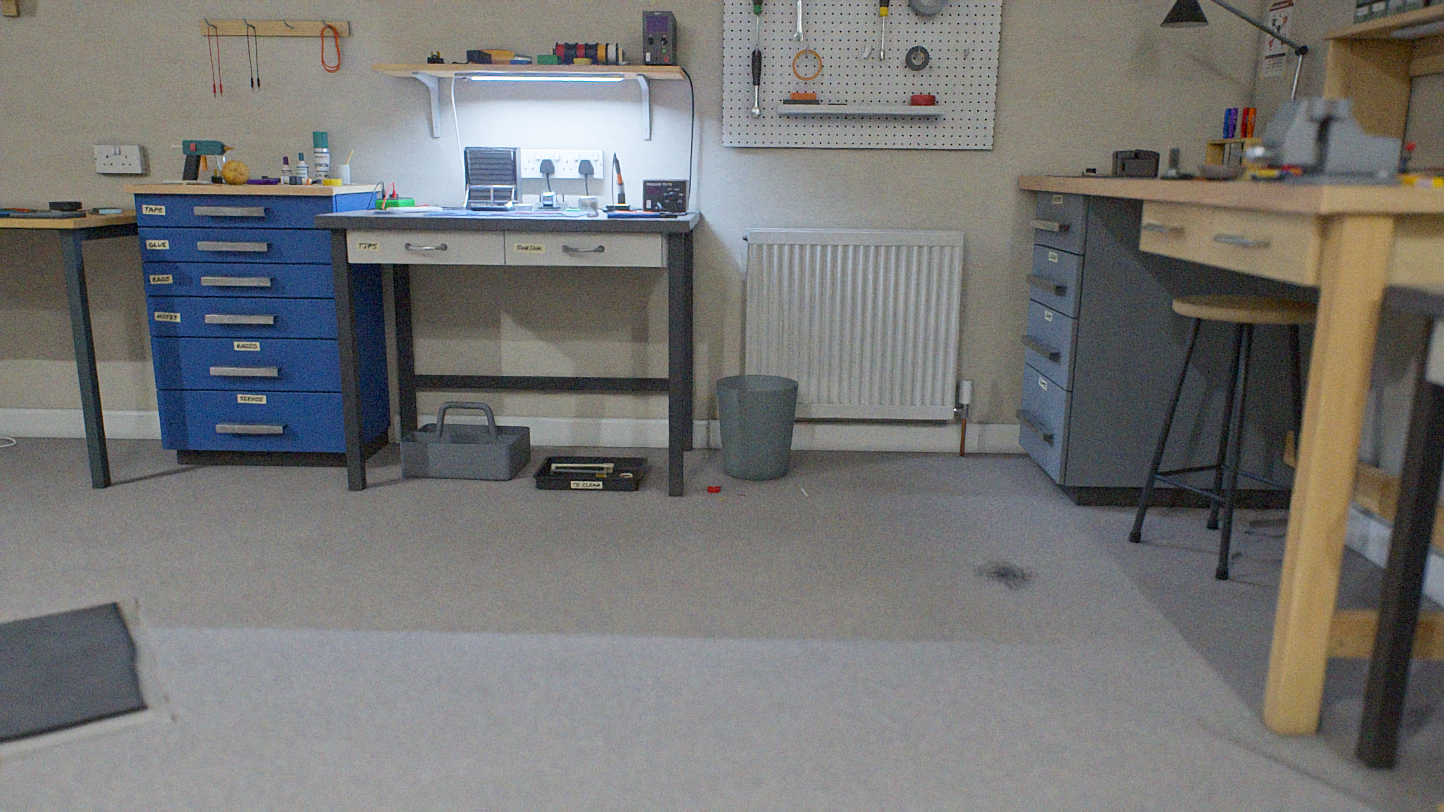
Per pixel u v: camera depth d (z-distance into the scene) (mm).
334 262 2881
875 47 3224
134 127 3351
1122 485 2940
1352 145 1568
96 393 2981
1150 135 3285
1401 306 1523
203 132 3350
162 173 3382
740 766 1659
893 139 3284
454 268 3428
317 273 3065
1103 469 2931
